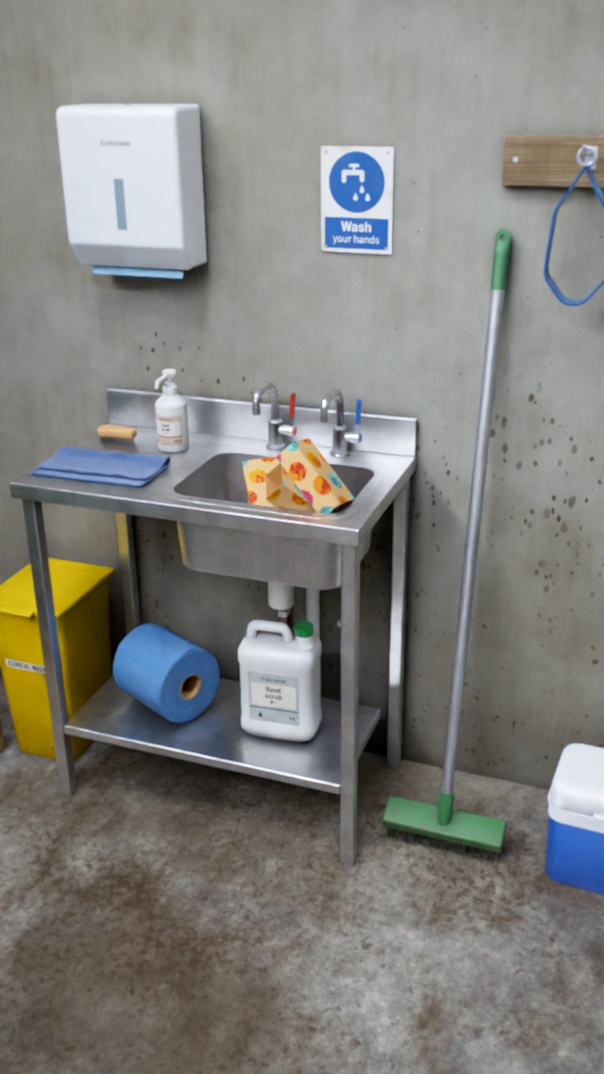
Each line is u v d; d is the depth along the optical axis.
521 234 2.171
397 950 2.211
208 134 2.316
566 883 2.374
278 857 2.472
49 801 2.670
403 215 2.239
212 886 2.388
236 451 2.480
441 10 2.056
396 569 2.534
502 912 2.305
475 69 2.077
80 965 2.185
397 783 2.717
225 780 2.738
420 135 2.162
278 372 2.485
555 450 2.327
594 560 2.397
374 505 2.175
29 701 2.759
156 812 2.625
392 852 2.482
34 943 2.241
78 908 2.332
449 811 2.435
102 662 2.861
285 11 2.158
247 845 2.511
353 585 2.138
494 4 2.020
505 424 2.343
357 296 2.344
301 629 2.417
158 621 2.910
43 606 2.454
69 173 2.324
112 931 2.269
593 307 2.178
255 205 2.343
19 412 2.792
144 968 2.176
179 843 2.521
